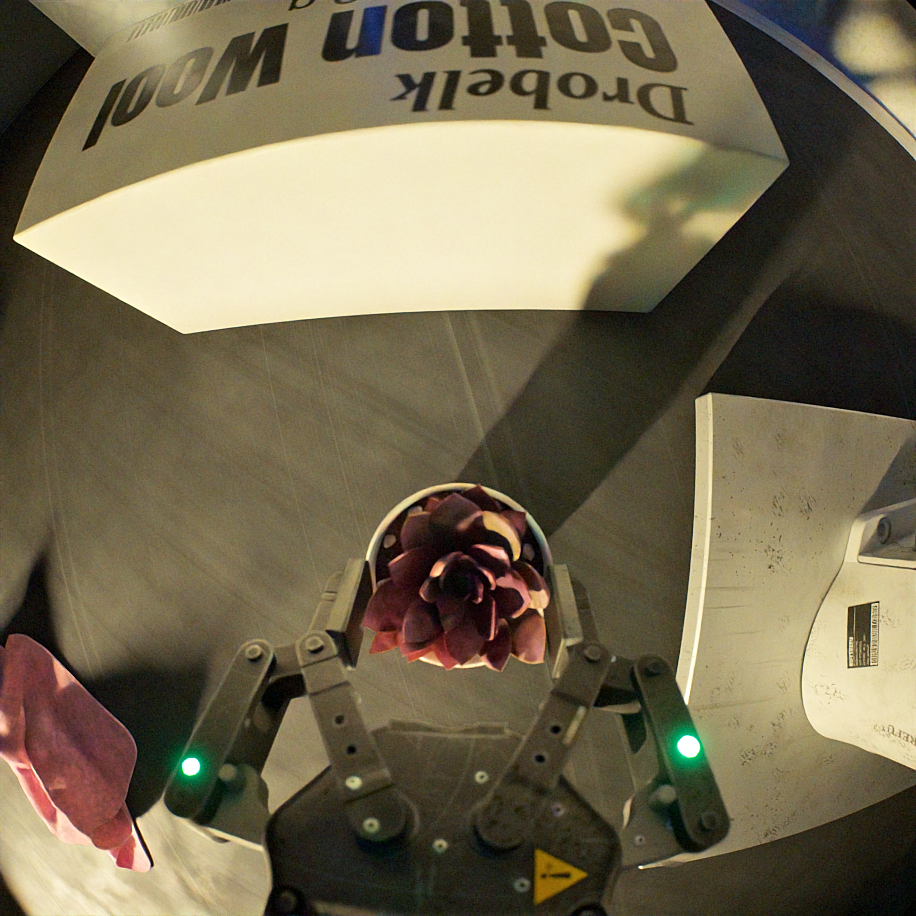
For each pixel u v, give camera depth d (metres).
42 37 0.256
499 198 0.137
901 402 0.217
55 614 0.245
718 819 0.066
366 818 0.070
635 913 0.200
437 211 0.145
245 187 0.122
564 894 0.060
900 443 0.199
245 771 0.088
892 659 0.136
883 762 0.178
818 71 0.242
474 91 0.102
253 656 0.113
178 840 0.225
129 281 0.172
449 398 0.238
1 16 0.184
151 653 0.238
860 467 0.200
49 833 0.231
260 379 0.246
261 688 0.107
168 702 0.234
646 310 0.230
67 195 0.111
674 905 0.198
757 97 0.098
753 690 0.195
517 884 0.062
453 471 0.235
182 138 0.109
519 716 0.221
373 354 0.242
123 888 0.223
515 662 0.224
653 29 0.102
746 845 0.184
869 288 0.225
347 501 0.237
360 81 0.105
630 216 0.142
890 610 0.149
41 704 0.234
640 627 0.221
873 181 0.231
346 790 0.076
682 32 0.101
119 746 0.232
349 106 0.105
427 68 0.104
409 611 0.153
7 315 0.271
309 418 0.242
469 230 0.159
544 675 0.223
